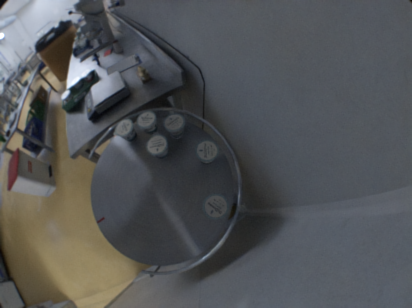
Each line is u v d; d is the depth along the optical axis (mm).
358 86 130
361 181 205
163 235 449
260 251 436
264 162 552
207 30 336
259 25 207
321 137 265
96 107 524
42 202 1156
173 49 605
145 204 474
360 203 219
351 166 219
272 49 232
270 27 192
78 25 2338
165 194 487
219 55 386
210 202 410
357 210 226
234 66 370
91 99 545
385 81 79
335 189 289
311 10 102
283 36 188
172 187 495
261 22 197
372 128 142
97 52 758
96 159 694
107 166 503
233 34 280
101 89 542
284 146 401
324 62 160
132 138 510
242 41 278
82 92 567
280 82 279
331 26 99
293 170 419
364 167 188
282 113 335
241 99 449
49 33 718
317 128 263
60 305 646
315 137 281
